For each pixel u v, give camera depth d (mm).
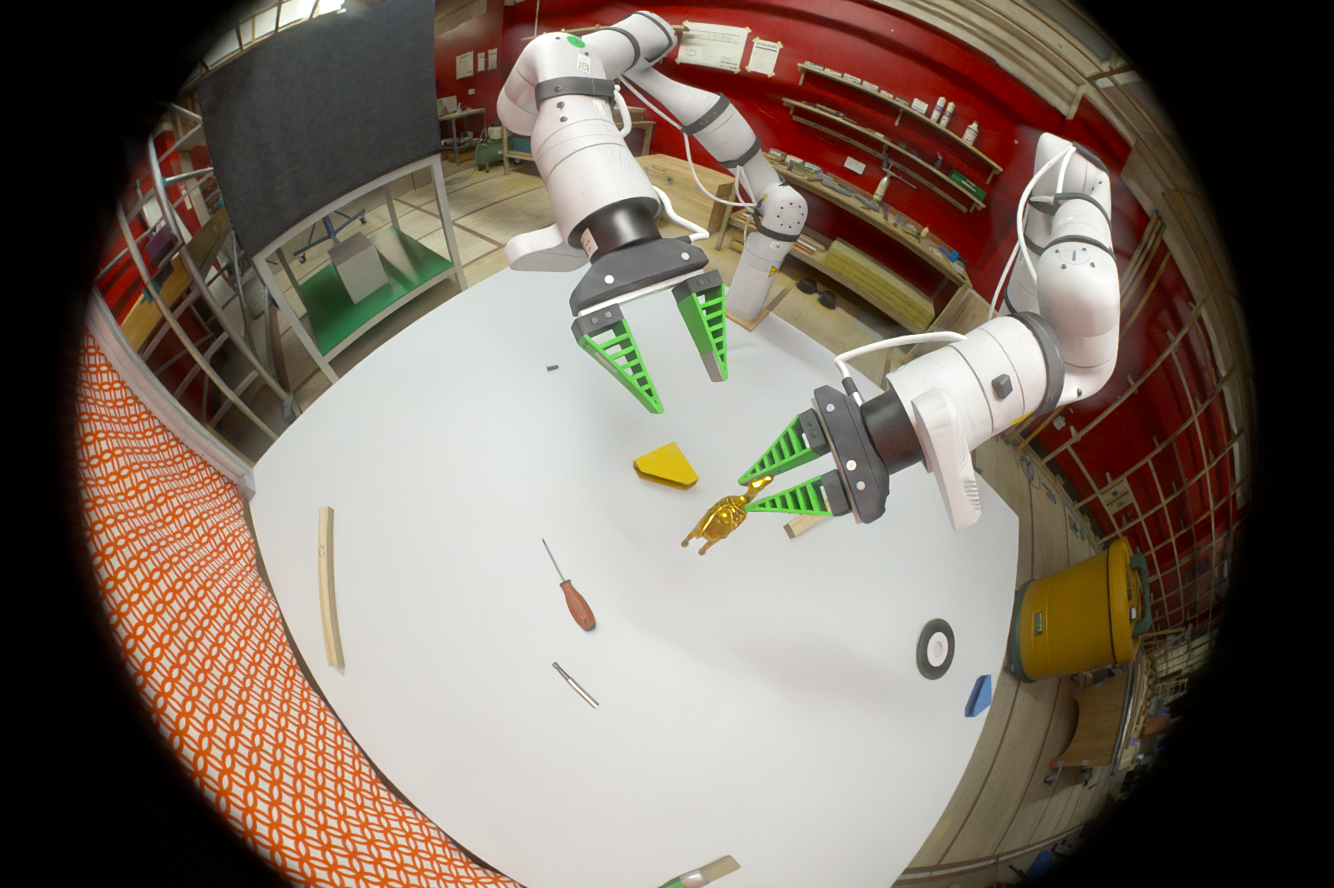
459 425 522
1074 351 102
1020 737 606
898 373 183
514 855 163
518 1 1447
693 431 593
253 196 352
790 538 507
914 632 432
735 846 216
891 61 976
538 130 170
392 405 515
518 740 287
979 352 141
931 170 1351
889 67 1022
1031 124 610
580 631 391
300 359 1275
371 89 489
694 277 225
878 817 222
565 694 339
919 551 524
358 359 1354
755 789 281
